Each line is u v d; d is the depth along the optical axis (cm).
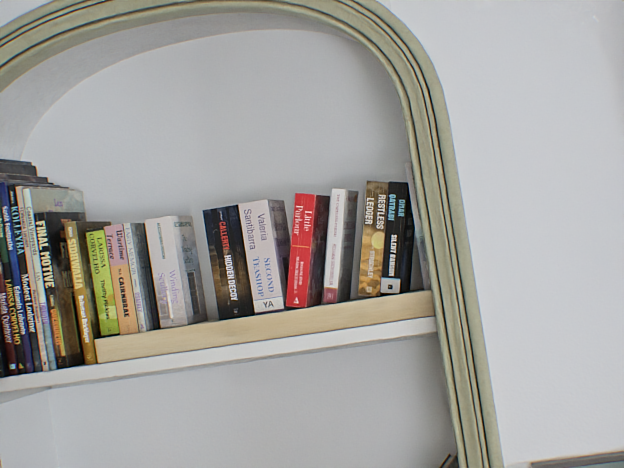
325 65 230.2
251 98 233.3
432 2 197.8
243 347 207.2
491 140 196.0
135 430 238.8
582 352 193.2
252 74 233.2
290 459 232.3
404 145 227.2
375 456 228.8
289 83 231.7
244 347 207.2
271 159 232.6
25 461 229.5
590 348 193.0
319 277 215.2
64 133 241.4
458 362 196.0
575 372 193.5
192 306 216.3
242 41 233.6
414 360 227.1
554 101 193.8
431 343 226.4
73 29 210.5
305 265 207.6
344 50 229.4
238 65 233.8
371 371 228.9
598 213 192.5
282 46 231.9
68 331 217.3
